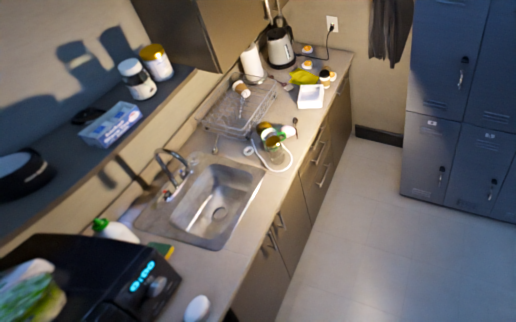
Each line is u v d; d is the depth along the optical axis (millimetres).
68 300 1092
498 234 2311
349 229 2341
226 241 1423
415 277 2120
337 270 2151
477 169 2024
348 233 2321
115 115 1211
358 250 2240
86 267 1138
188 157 1723
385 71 2381
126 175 1509
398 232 2325
